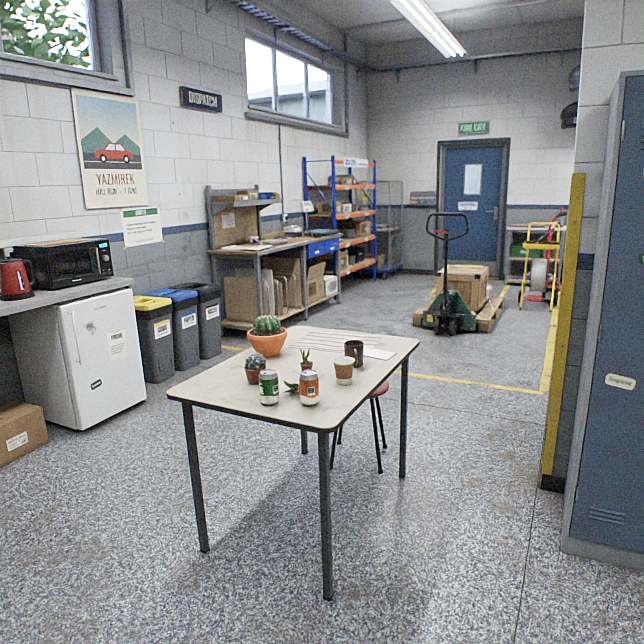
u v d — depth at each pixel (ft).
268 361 6.895
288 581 6.076
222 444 9.493
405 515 7.277
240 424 10.298
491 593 5.775
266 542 6.784
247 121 16.917
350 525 7.095
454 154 25.061
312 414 5.239
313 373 5.395
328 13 20.314
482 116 23.699
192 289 13.737
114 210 12.336
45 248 9.264
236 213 16.668
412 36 23.746
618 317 5.353
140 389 11.156
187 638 5.273
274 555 6.531
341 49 21.349
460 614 5.499
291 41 18.871
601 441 5.767
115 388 10.501
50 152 10.598
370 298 21.657
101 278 10.460
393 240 27.397
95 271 10.302
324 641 5.215
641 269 5.132
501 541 6.648
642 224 5.023
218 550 6.642
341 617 5.521
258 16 16.531
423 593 5.823
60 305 9.194
